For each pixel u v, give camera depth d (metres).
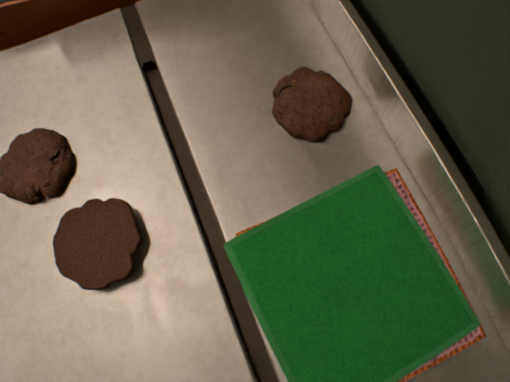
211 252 0.459
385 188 0.465
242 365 0.401
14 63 0.539
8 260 0.439
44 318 0.417
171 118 0.522
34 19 0.553
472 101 0.389
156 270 0.436
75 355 0.404
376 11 0.494
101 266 0.414
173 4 0.573
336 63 0.533
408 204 0.458
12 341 0.408
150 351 0.406
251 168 0.479
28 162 0.459
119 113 0.507
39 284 0.430
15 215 0.459
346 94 0.494
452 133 0.443
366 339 0.406
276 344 0.405
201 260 0.440
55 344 0.407
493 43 0.331
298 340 0.406
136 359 0.403
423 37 0.425
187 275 0.434
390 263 0.434
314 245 0.441
